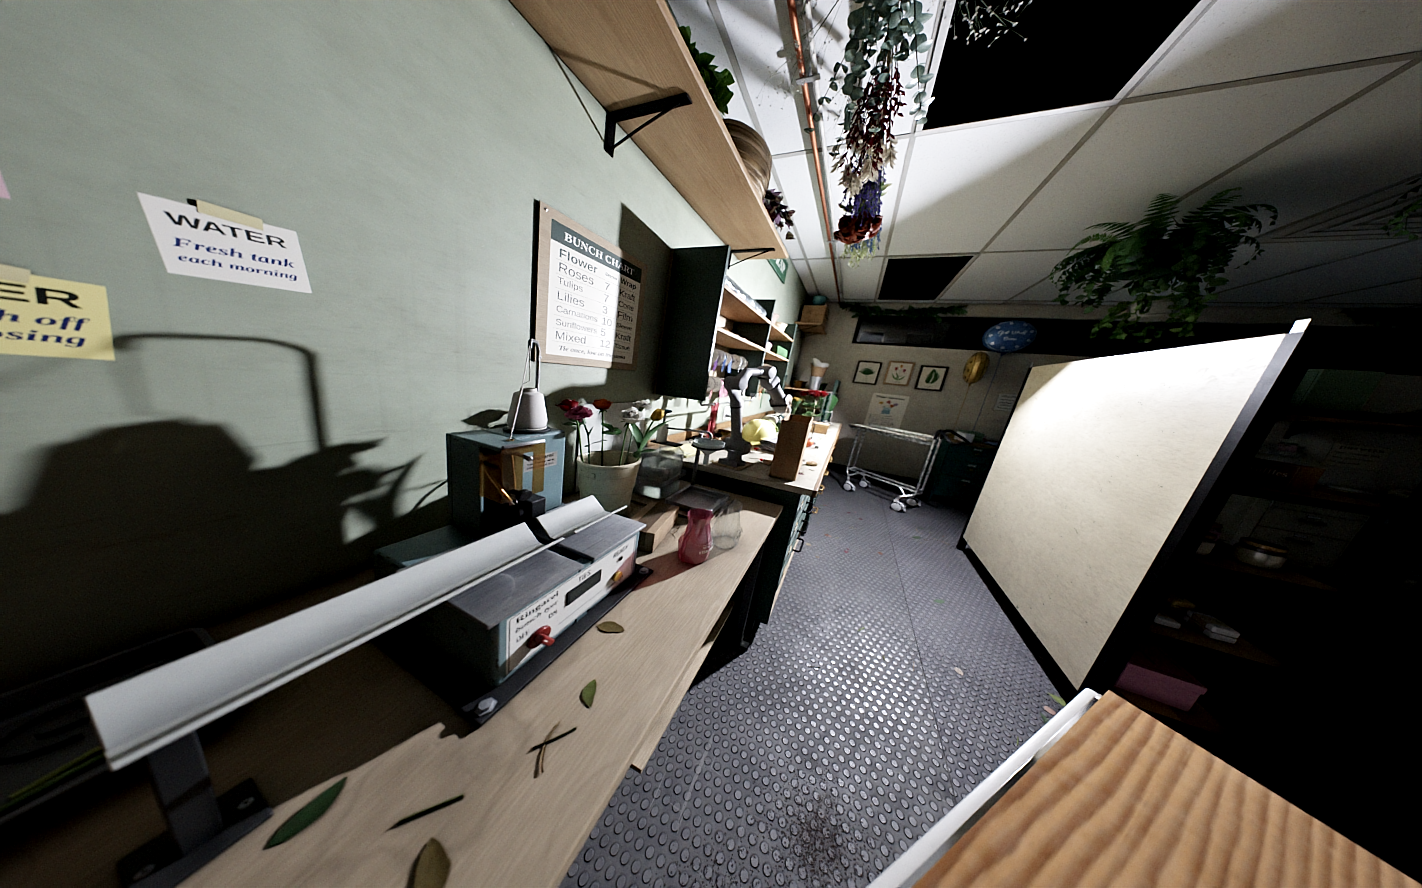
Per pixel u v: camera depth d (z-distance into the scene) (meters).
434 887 0.252
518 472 0.569
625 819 0.721
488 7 0.551
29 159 0.293
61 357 0.325
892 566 1.903
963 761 0.910
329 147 0.439
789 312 3.012
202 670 0.262
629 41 0.620
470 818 0.292
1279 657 1.478
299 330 0.456
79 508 0.351
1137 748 0.430
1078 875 0.306
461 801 0.302
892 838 0.737
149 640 0.410
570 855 0.278
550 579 0.447
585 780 0.327
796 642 1.266
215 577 0.444
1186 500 0.902
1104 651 1.012
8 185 0.288
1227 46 0.848
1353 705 1.251
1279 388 0.780
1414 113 0.966
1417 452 2.374
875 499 3.066
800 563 1.829
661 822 0.722
